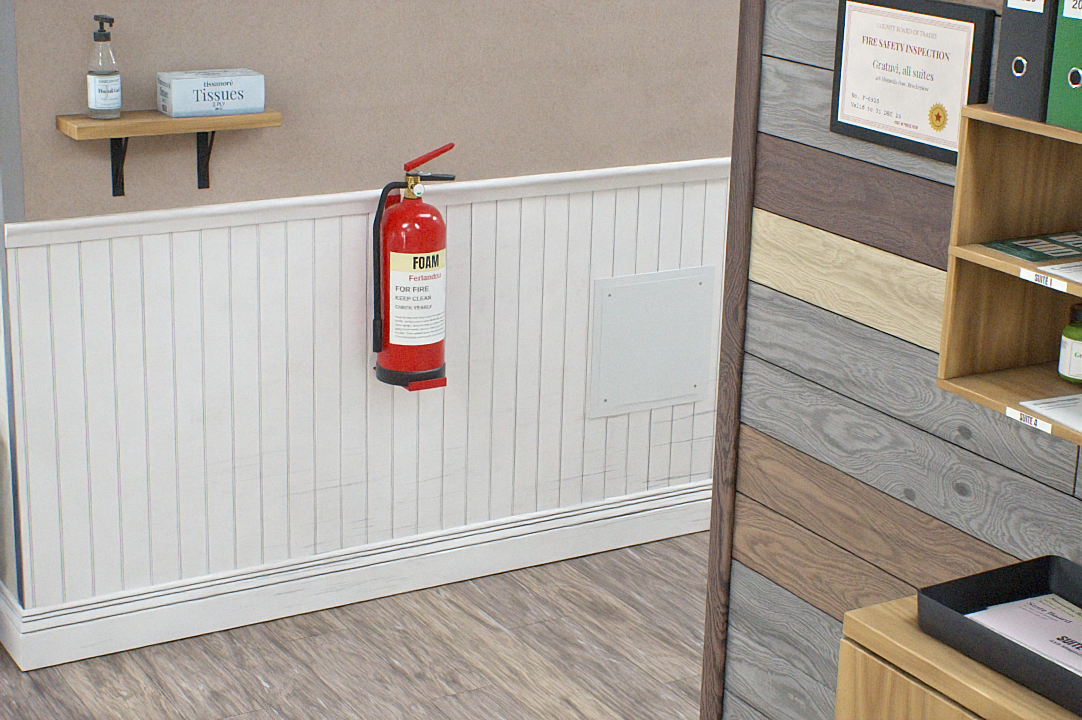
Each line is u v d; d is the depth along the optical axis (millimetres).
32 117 3796
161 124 3795
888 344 2808
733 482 3175
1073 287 2114
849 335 2882
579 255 4532
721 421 3173
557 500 4687
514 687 4078
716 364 4828
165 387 4089
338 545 4407
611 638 4318
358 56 4113
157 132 3796
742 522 3179
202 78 3831
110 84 3763
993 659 2250
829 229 2893
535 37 4319
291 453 4283
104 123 3749
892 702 2337
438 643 4270
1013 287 2332
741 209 3054
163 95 3859
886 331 2809
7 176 3800
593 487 4732
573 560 4733
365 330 4296
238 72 3911
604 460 4730
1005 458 2629
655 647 4280
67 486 4036
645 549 4811
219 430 4179
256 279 4130
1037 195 2311
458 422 4484
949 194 2660
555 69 4366
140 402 4069
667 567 4707
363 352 4308
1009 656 2226
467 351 4447
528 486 4633
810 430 2992
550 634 4329
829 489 2970
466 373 4460
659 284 4666
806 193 2929
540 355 4553
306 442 4295
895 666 2338
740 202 3054
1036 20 2119
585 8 4364
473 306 4422
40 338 3922
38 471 3995
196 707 3956
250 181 4063
